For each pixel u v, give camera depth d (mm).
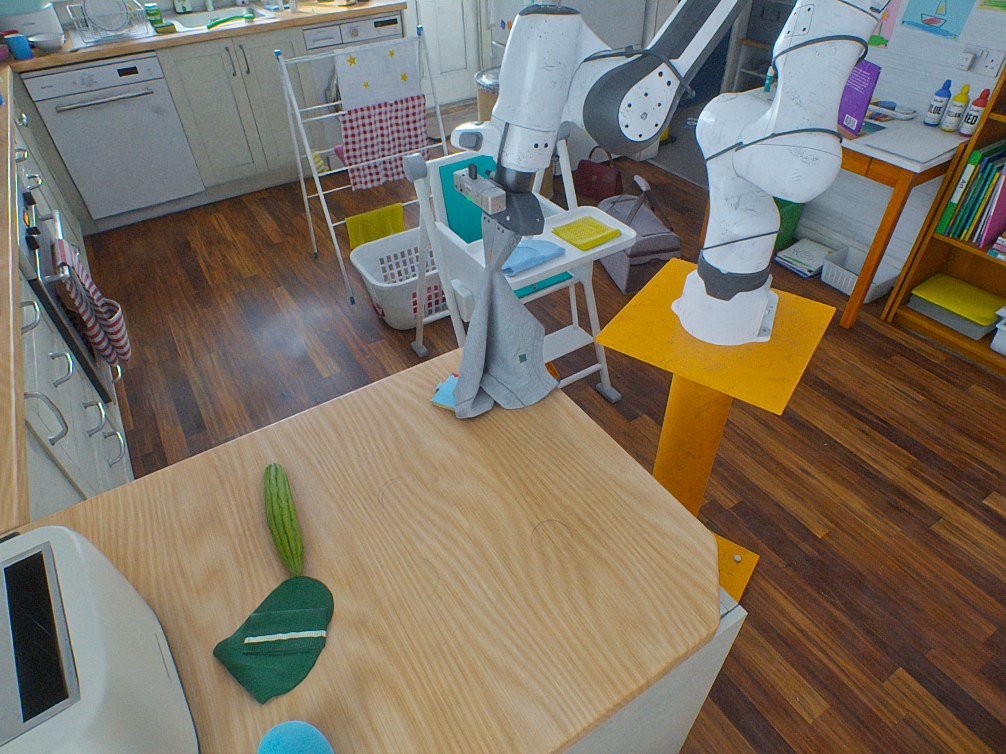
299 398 2329
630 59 684
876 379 2326
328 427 959
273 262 3092
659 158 3950
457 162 1912
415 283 2474
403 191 3675
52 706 523
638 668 670
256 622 711
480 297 895
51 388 1461
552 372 2399
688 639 692
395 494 858
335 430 954
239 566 777
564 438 929
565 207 3462
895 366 2379
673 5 3387
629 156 3958
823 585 1699
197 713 645
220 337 2632
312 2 3571
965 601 1650
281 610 728
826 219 2970
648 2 3364
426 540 800
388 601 737
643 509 828
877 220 2758
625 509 829
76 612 532
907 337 2512
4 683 486
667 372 2387
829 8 786
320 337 2613
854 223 2856
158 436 2197
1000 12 2105
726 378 1025
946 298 2422
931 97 2388
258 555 789
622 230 1826
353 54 2443
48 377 1475
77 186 3150
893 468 2001
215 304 2823
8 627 521
